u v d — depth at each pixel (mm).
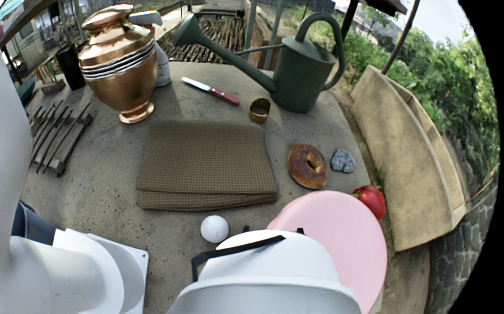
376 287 96
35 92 488
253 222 264
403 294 475
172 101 426
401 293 494
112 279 134
